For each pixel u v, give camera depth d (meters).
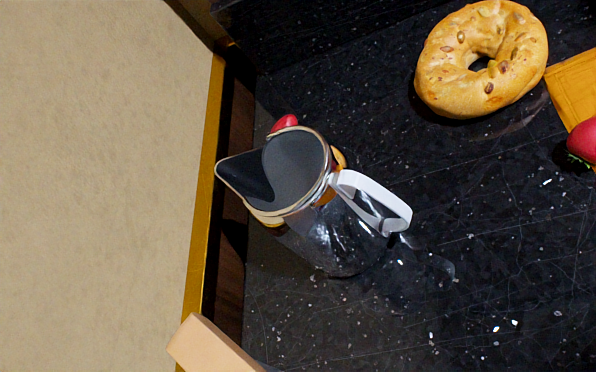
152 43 0.430
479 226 0.322
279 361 0.344
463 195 0.337
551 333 0.276
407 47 0.419
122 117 0.376
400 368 0.305
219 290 0.399
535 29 0.340
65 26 0.350
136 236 0.358
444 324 0.305
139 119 0.391
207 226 0.404
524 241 0.305
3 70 0.299
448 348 0.297
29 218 0.290
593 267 0.281
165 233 0.384
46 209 0.301
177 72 0.450
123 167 0.364
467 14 0.370
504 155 0.336
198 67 0.481
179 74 0.452
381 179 0.372
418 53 0.411
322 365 0.329
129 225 0.354
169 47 0.449
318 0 0.419
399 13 0.430
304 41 0.453
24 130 0.301
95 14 0.379
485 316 0.296
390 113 0.396
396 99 0.400
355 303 0.338
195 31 0.493
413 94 0.394
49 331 0.283
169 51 0.448
